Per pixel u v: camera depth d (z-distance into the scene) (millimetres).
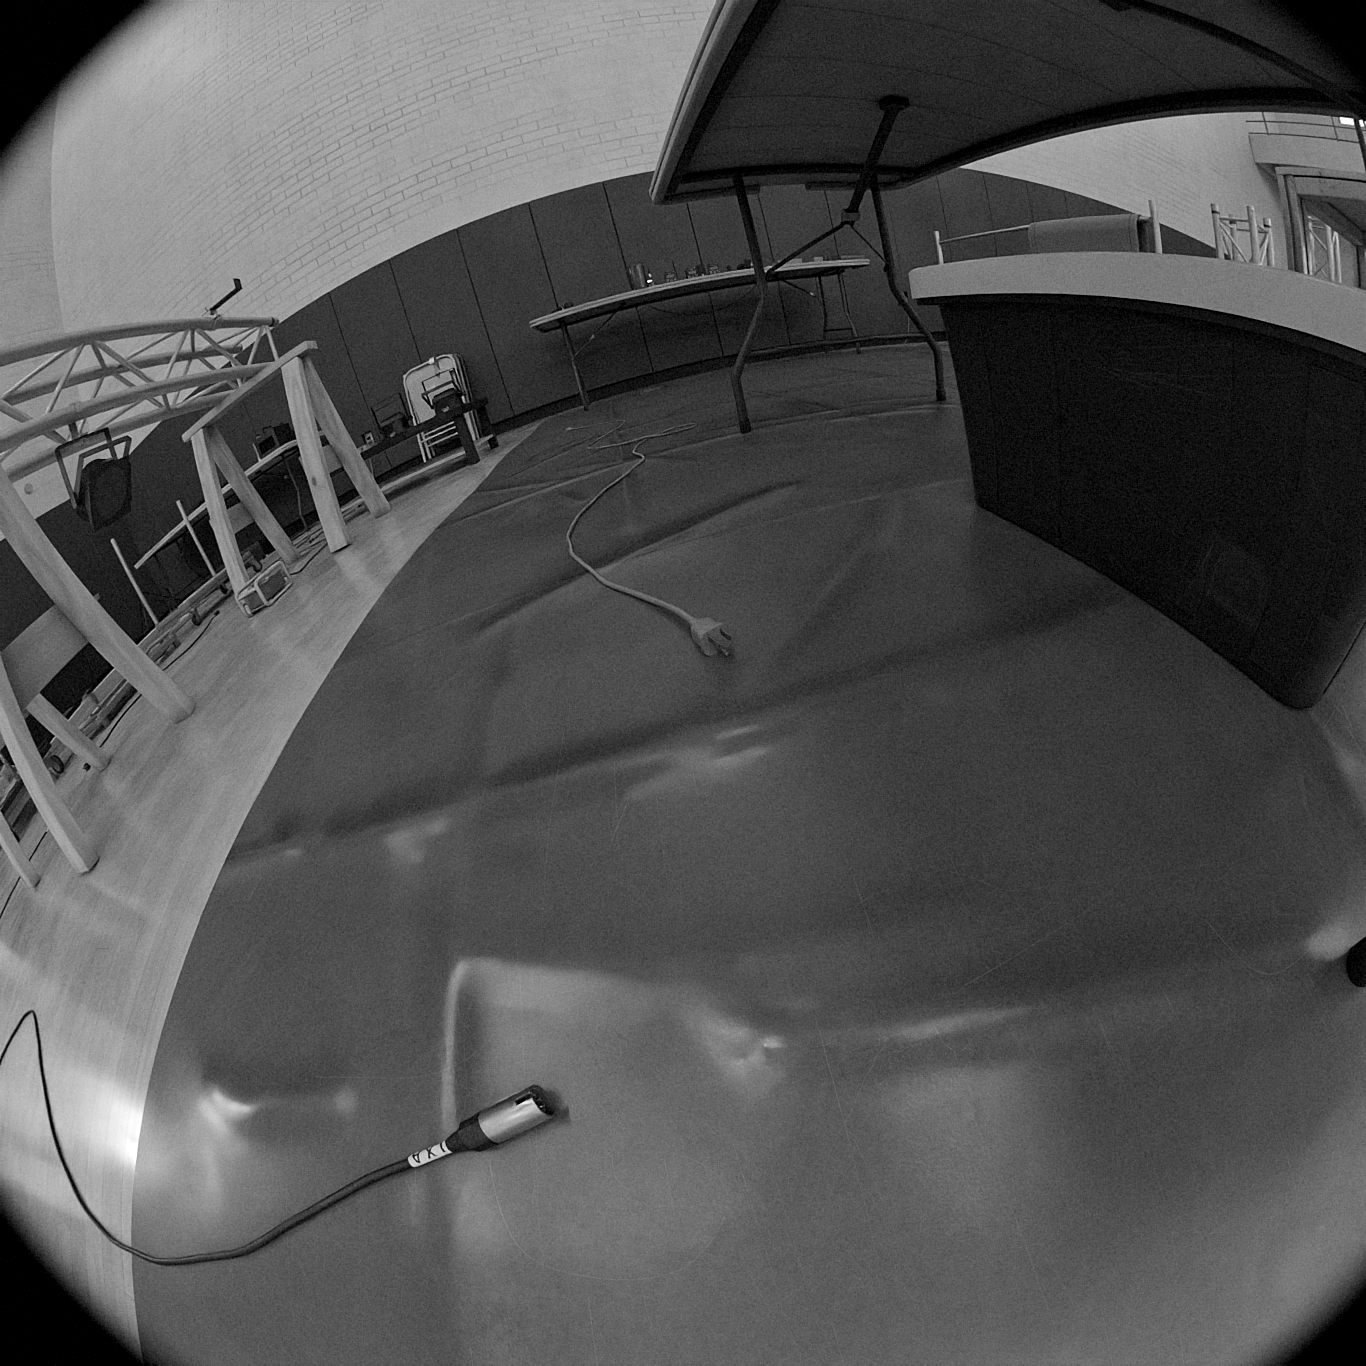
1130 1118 112
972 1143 134
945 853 252
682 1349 77
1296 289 85
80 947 245
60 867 397
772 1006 209
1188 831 205
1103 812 237
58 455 388
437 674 540
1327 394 109
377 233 2401
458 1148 155
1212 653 298
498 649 550
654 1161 156
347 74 1186
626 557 675
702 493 838
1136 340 244
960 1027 178
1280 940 130
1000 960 196
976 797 274
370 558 1217
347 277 2547
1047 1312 54
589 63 1847
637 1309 95
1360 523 122
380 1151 153
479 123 2025
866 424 1072
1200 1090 103
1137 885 197
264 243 2005
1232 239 894
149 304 1710
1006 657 361
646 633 501
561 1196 142
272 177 1608
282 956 260
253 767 486
